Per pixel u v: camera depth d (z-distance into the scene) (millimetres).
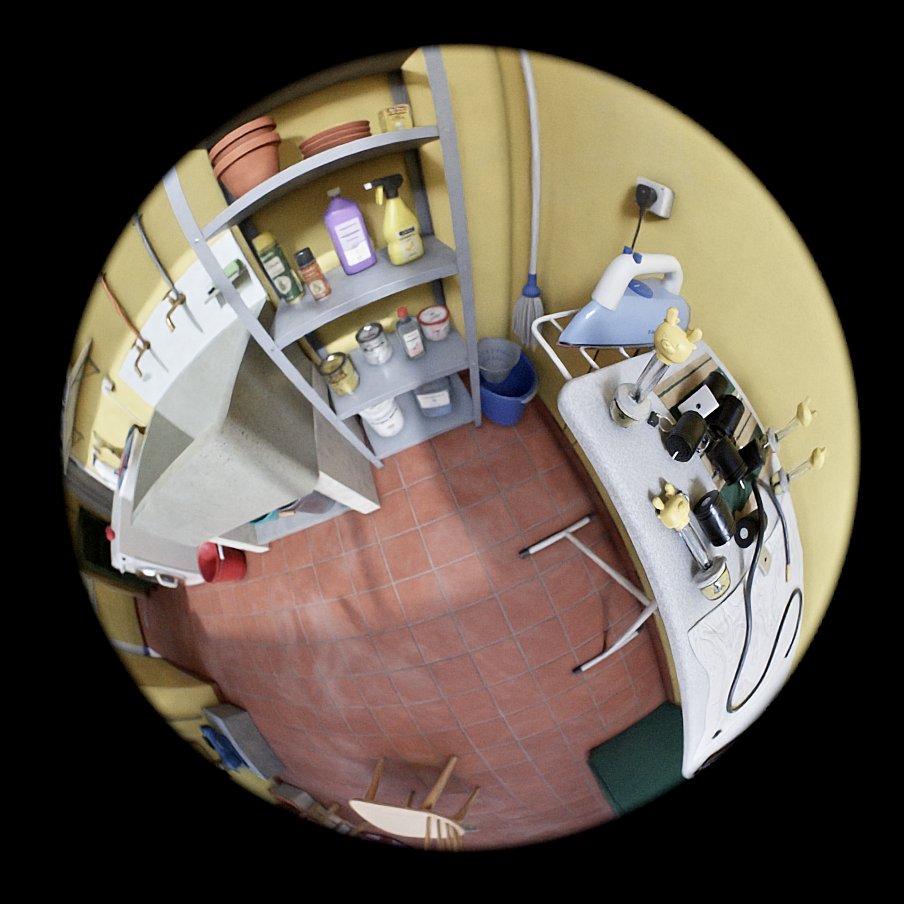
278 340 466
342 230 420
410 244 490
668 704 425
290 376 567
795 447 129
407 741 582
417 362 849
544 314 835
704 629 116
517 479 1111
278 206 338
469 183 504
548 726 577
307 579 985
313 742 502
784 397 141
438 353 858
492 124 286
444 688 736
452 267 505
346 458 930
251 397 427
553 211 473
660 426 216
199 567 765
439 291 865
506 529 1023
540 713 624
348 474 888
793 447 134
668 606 146
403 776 430
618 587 843
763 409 201
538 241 622
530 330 877
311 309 495
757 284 112
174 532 433
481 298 979
